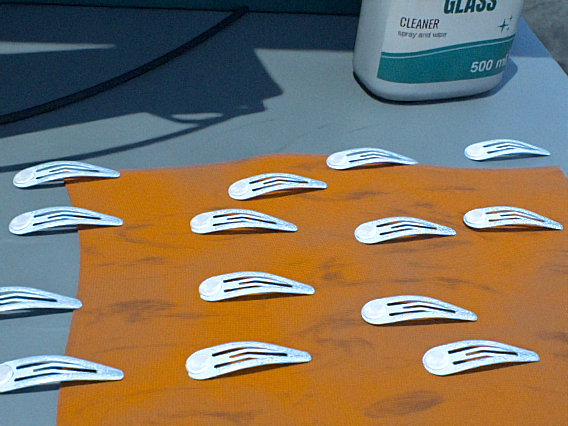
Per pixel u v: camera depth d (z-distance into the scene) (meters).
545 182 0.477
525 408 0.352
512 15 0.514
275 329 0.372
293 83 0.535
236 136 0.484
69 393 0.333
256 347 0.363
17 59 0.524
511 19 0.515
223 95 0.516
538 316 0.395
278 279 0.389
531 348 0.379
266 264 0.403
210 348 0.355
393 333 0.377
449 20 0.497
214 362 0.350
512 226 0.445
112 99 0.500
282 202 0.440
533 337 0.384
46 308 0.369
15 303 0.359
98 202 0.424
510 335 0.383
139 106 0.497
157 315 0.370
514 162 0.493
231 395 0.342
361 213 0.440
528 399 0.356
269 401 0.341
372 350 0.368
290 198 0.443
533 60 0.593
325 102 0.522
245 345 0.355
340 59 0.565
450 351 0.372
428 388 0.355
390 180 0.464
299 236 0.421
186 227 0.418
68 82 0.510
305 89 0.531
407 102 0.532
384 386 0.353
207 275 0.393
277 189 0.438
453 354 0.366
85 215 0.410
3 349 0.349
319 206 0.441
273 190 0.438
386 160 0.469
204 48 0.558
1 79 0.505
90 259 0.392
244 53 0.558
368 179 0.463
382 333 0.376
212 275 0.394
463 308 0.394
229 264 0.400
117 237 0.406
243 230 0.420
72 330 0.358
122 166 0.452
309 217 0.433
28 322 0.361
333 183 0.457
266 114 0.505
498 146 0.495
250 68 0.544
